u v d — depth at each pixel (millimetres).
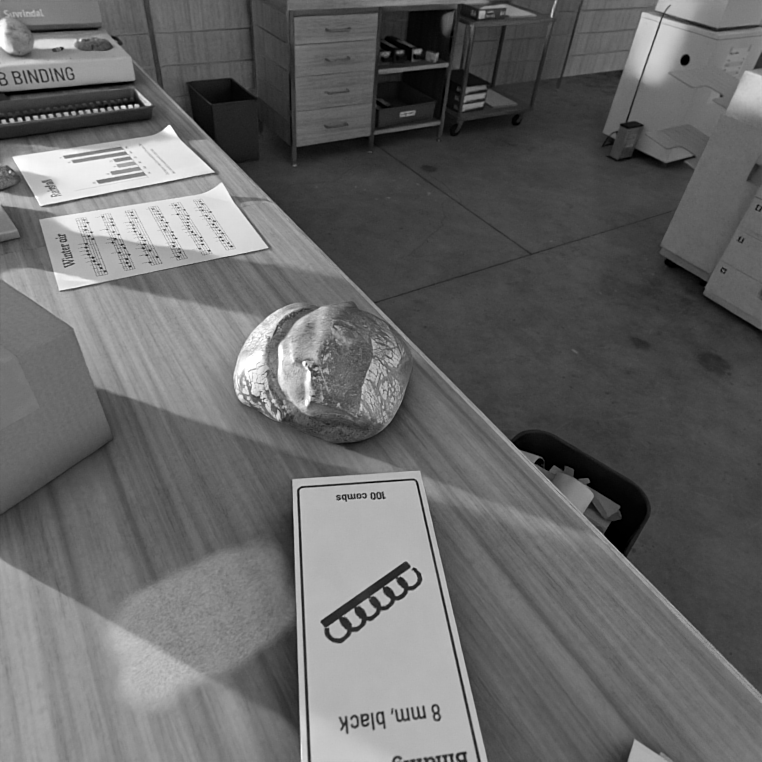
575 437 1888
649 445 1889
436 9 3106
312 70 2941
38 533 519
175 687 437
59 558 504
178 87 3131
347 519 499
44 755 399
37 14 1390
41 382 500
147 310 765
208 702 432
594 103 4523
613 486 1163
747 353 2302
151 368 685
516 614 502
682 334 2359
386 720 388
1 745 401
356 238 2702
